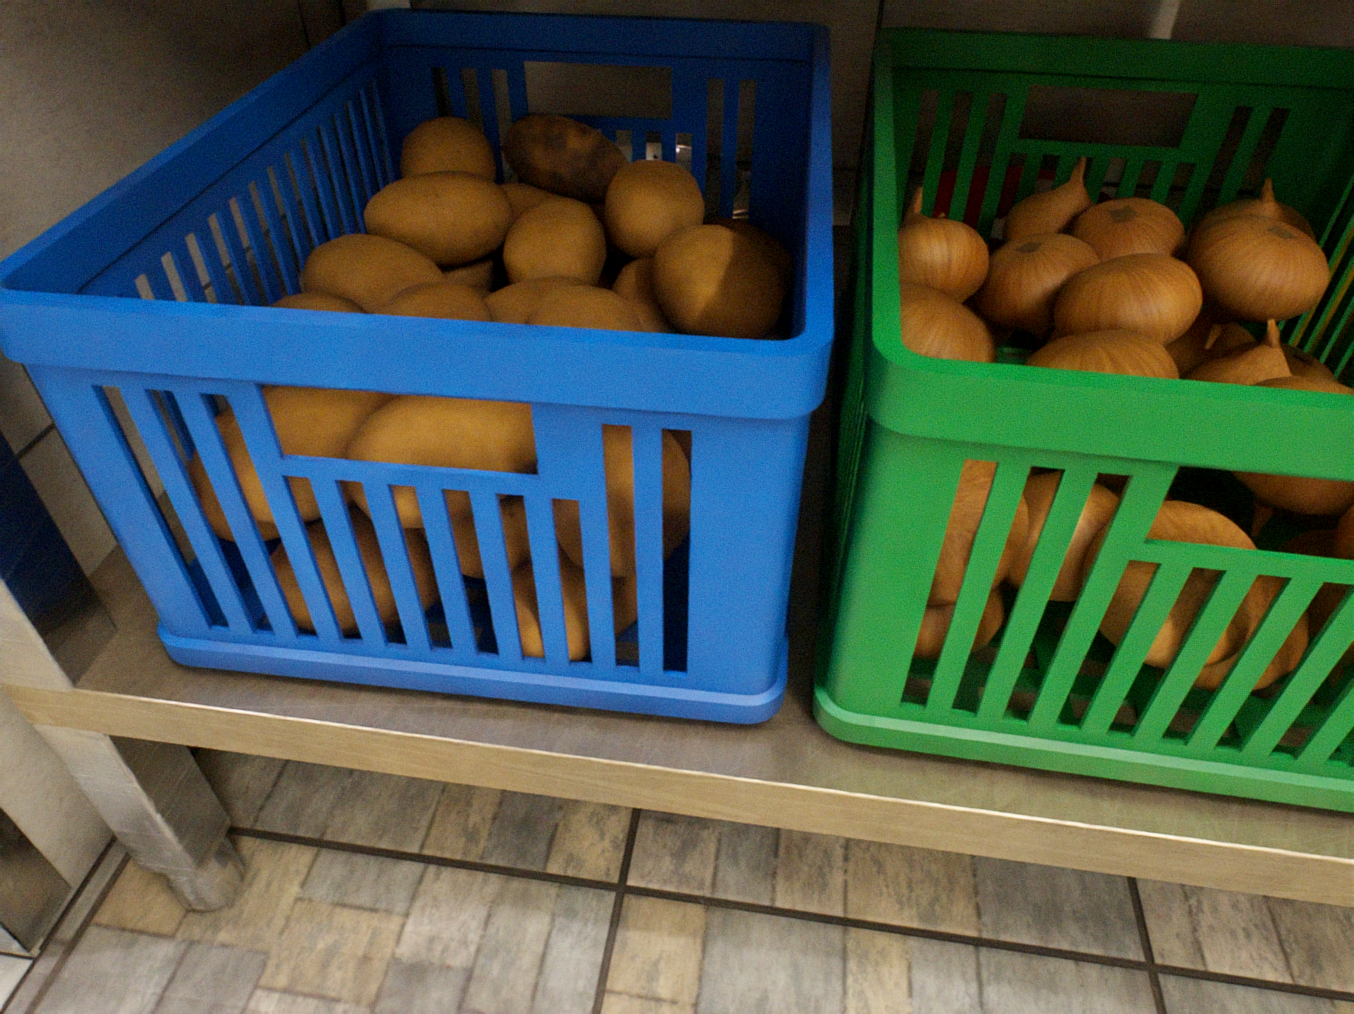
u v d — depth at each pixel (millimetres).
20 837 552
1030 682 440
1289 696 352
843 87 802
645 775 413
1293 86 558
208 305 313
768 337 574
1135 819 390
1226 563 316
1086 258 515
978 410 288
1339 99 559
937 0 749
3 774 537
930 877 617
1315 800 383
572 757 413
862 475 333
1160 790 401
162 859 550
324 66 539
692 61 605
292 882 614
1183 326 459
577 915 598
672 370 298
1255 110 570
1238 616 346
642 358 296
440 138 597
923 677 445
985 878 617
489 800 660
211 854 570
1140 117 782
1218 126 580
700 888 611
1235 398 273
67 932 589
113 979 567
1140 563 353
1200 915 598
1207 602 330
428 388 315
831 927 592
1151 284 452
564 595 410
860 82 798
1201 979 568
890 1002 558
